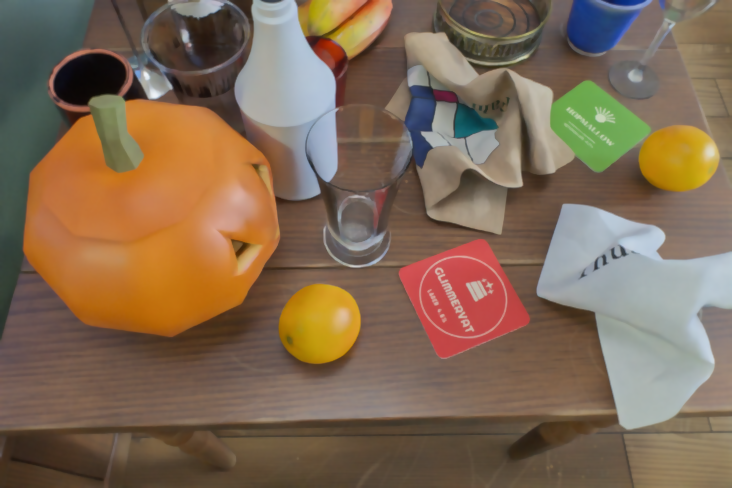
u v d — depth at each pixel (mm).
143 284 387
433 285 525
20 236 782
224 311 457
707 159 529
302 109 451
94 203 376
